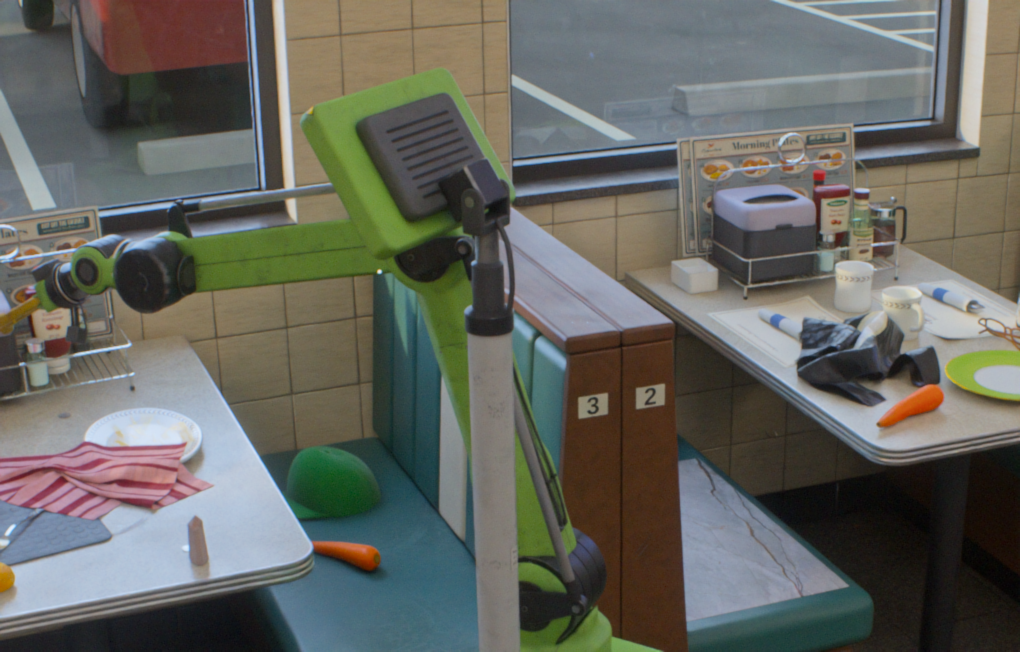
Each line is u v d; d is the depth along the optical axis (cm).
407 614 311.2
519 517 231.9
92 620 283.5
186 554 268.6
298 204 361.3
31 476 294.0
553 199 382.9
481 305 199.4
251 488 290.6
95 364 333.7
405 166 192.1
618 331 272.8
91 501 285.2
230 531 275.9
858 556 432.7
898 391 330.5
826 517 451.9
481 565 213.9
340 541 337.4
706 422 425.4
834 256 390.3
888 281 391.3
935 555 355.5
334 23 348.4
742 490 359.4
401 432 363.0
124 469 291.4
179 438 307.1
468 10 358.8
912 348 351.9
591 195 386.2
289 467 369.0
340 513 346.8
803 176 398.4
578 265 302.7
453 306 222.9
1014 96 423.3
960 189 427.8
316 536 339.3
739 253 377.0
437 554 332.5
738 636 308.4
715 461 431.2
